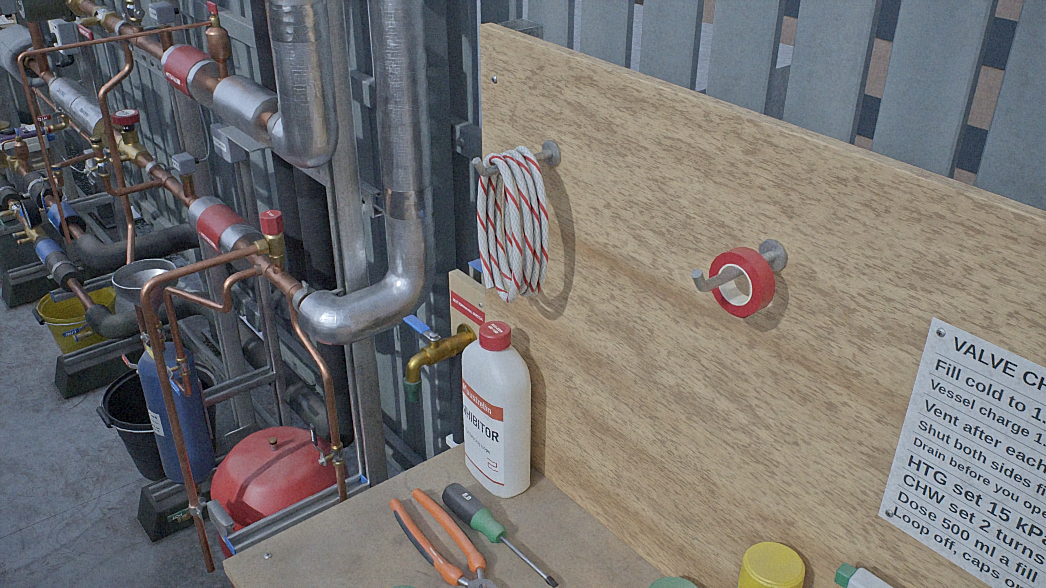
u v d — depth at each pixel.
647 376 1.068
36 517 2.359
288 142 1.269
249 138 1.695
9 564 2.221
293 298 1.503
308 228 1.735
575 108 1.015
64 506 2.395
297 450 1.806
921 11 0.911
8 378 2.878
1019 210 0.667
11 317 3.186
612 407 1.143
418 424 2.187
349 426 1.984
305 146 1.262
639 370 1.077
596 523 1.252
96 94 2.513
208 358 2.562
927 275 0.741
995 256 0.691
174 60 1.561
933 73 0.922
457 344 1.431
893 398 0.806
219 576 2.198
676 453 1.072
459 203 1.717
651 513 1.151
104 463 2.541
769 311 0.888
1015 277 0.683
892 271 0.766
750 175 0.852
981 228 0.692
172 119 2.625
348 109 1.393
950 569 0.816
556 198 1.095
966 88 0.901
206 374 2.542
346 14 1.823
